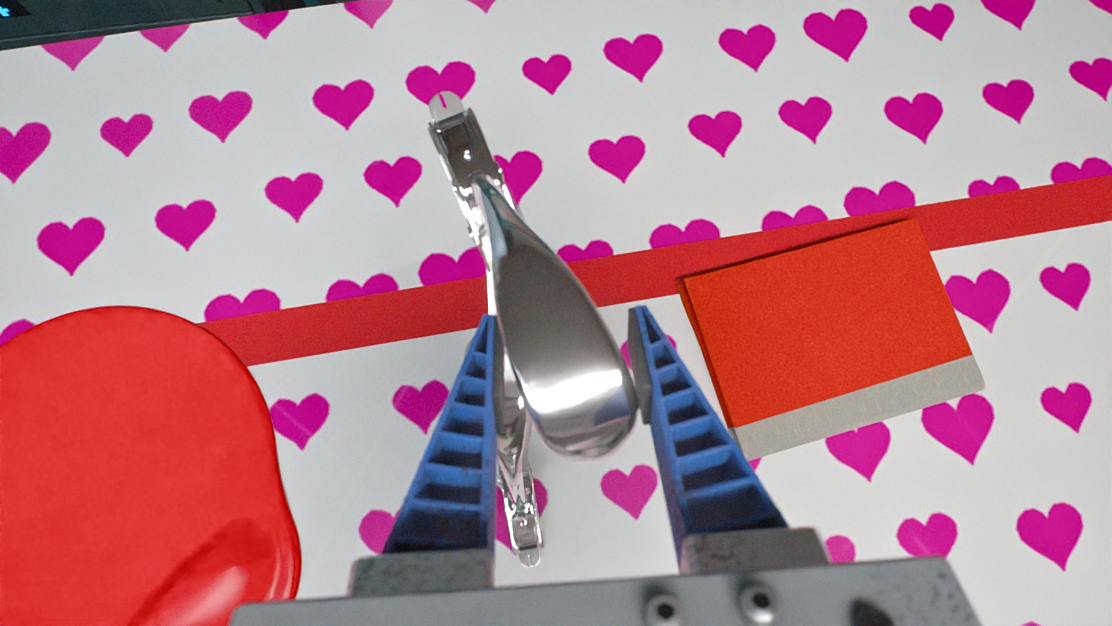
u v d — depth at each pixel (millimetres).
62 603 409
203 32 509
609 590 121
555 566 429
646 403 186
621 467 445
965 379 449
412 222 479
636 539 434
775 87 514
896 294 462
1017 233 493
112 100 494
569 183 490
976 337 473
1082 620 431
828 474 448
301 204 480
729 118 507
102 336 448
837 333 454
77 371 442
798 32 527
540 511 436
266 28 512
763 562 139
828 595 119
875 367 449
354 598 121
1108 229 496
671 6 528
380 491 436
